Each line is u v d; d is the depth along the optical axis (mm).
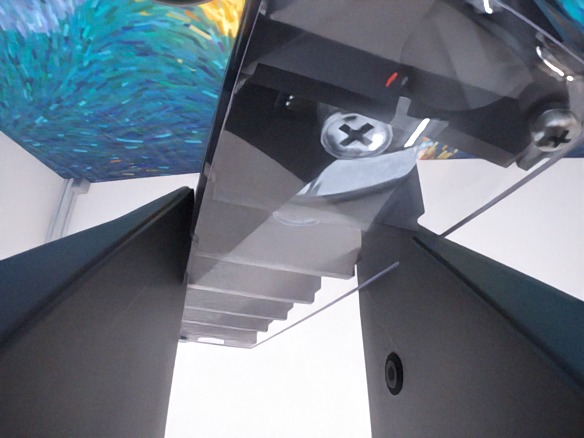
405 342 54
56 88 458
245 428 481
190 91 473
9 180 575
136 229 50
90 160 647
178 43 394
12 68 412
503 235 516
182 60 419
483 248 516
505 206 533
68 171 688
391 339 60
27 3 319
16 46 377
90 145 599
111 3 335
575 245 482
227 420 490
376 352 66
